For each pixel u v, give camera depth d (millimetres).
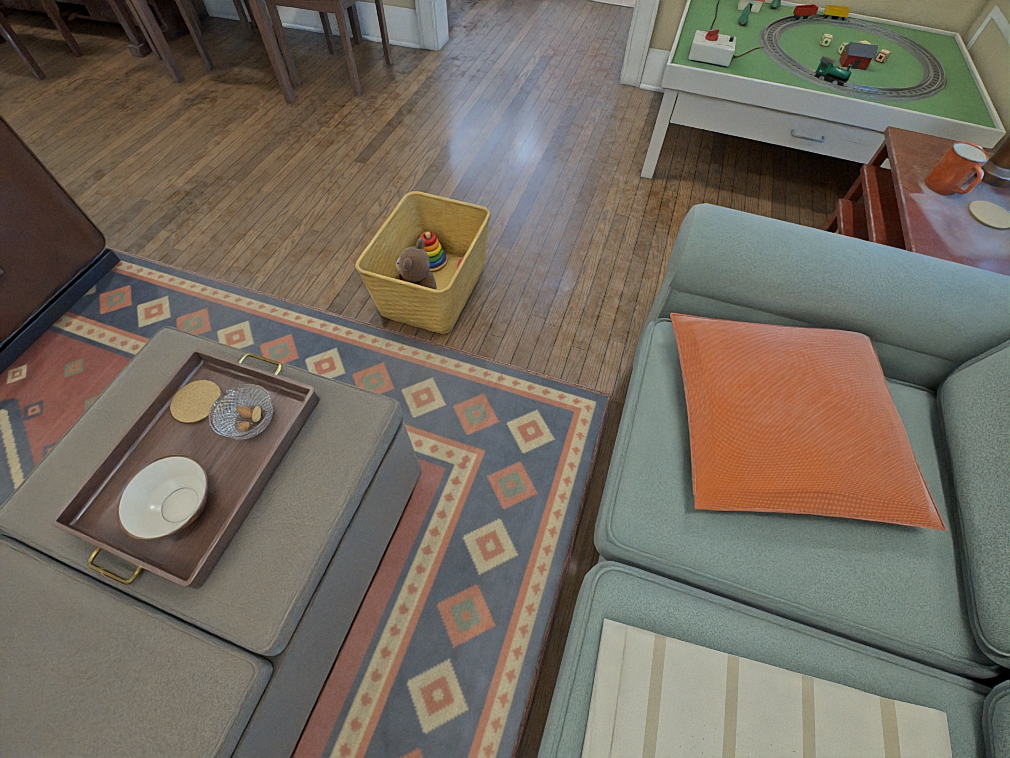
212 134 2226
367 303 1667
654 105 2406
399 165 2101
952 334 894
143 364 1008
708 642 717
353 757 985
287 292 1691
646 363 1024
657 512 828
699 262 968
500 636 1114
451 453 1362
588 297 1694
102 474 852
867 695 660
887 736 628
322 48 2708
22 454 1339
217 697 693
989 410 790
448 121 2297
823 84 1631
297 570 793
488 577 1184
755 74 1669
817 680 672
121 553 762
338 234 1856
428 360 1533
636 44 2345
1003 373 794
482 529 1247
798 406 816
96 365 1507
